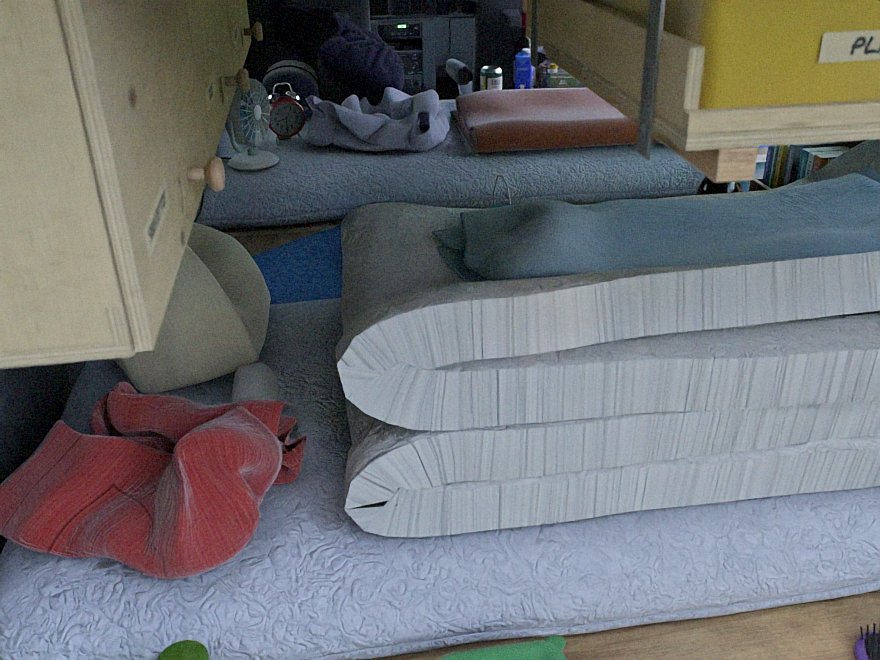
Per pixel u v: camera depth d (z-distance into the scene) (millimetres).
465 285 855
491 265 1059
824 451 919
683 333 886
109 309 446
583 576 891
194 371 1145
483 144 2088
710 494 930
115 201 422
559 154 2131
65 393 1377
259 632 843
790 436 917
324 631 853
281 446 947
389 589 869
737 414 885
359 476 848
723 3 470
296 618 849
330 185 2029
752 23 478
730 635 948
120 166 427
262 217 2020
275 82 2357
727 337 877
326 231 2032
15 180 408
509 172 2087
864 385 871
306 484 975
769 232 1157
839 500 952
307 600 855
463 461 858
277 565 874
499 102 2338
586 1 626
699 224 1201
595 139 2124
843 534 931
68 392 1393
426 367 817
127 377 1192
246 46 1236
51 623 825
